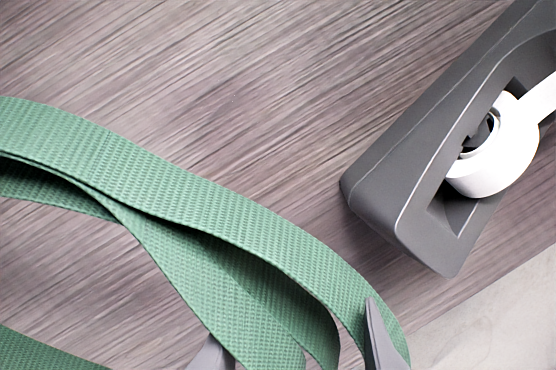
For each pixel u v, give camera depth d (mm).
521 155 358
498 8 392
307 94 386
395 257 443
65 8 338
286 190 406
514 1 390
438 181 366
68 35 343
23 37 338
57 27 340
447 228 373
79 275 397
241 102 379
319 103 390
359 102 395
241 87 376
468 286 467
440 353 1364
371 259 439
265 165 397
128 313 414
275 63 375
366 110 398
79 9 339
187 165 386
